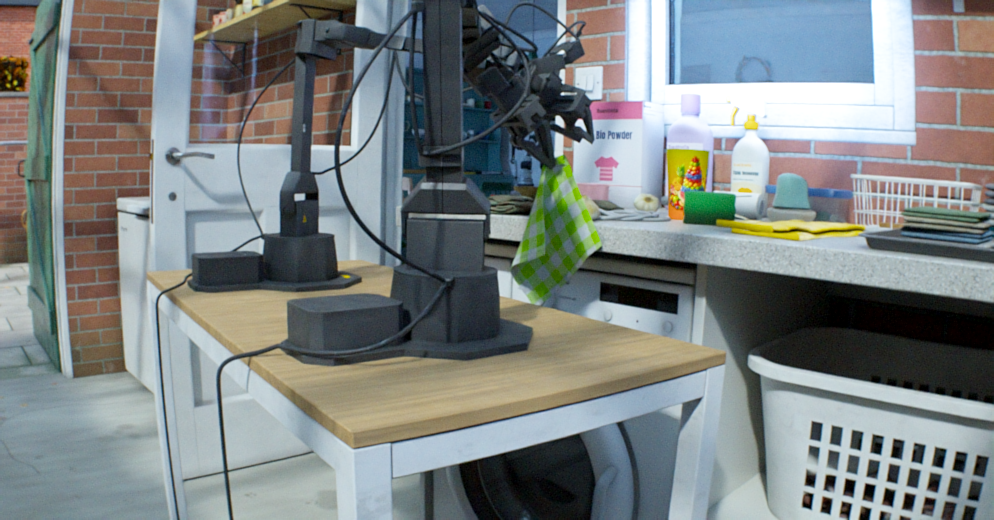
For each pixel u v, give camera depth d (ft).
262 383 2.376
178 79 6.490
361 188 8.175
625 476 3.723
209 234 6.991
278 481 7.188
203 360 7.059
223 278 3.709
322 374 2.280
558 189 3.735
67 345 9.837
